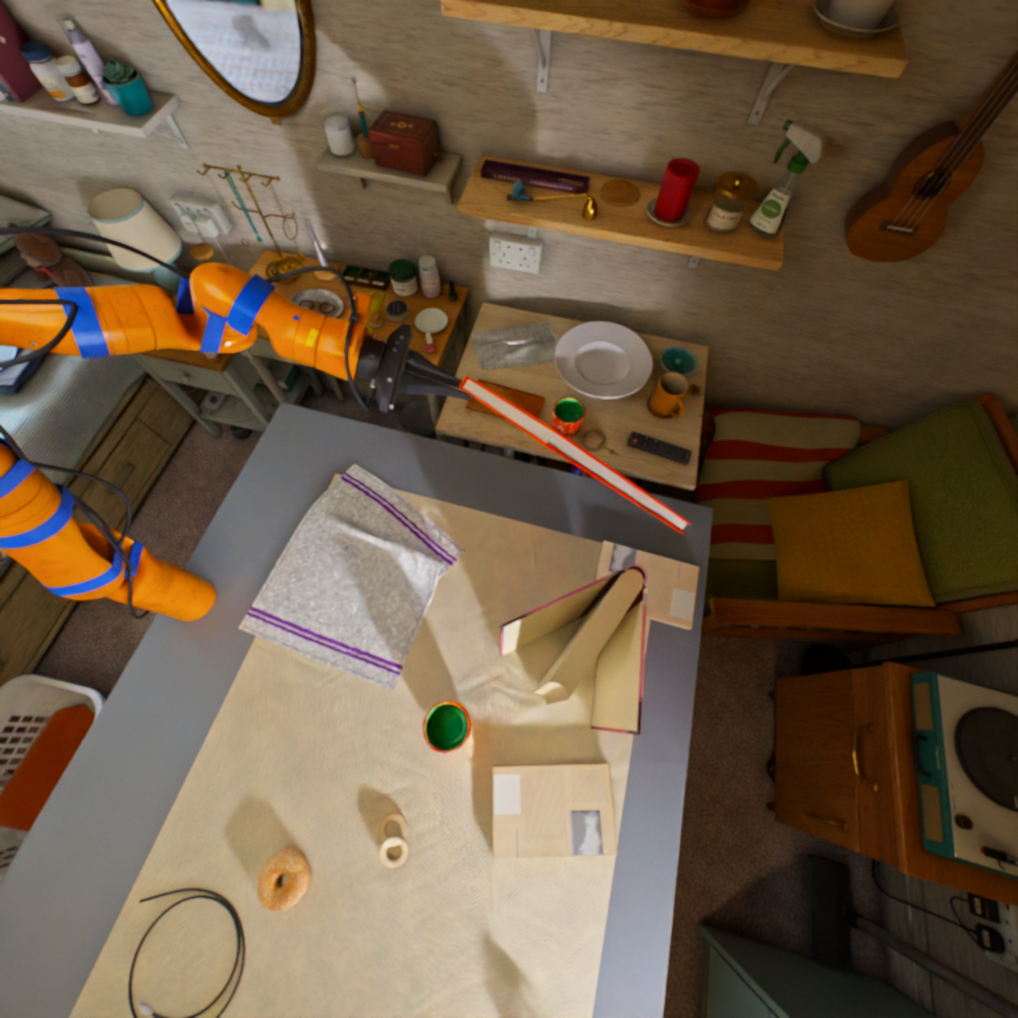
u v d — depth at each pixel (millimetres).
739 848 1490
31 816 1456
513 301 1496
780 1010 995
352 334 559
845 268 1150
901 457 1344
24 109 1143
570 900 792
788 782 1387
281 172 1296
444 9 753
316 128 1166
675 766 878
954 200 904
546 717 909
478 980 748
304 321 586
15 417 1439
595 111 991
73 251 1734
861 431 1499
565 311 1480
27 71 1147
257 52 1041
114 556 721
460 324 1545
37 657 1639
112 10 1047
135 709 906
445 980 747
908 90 846
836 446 1457
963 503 1198
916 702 1056
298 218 1417
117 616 1766
